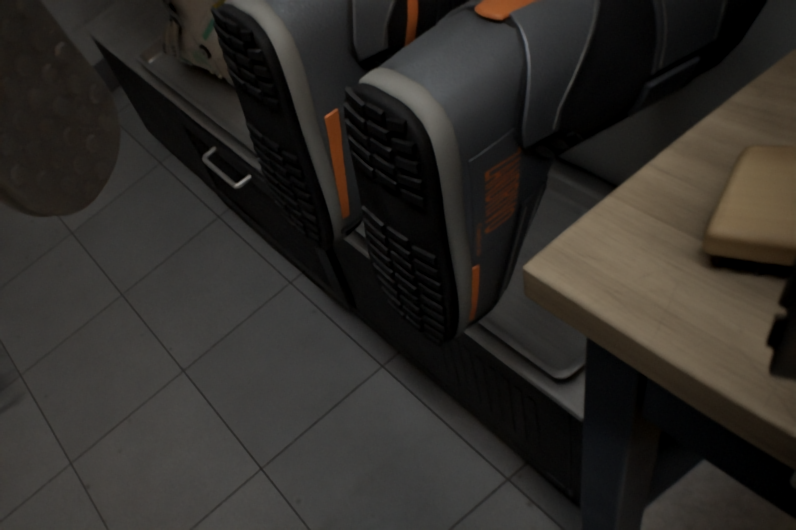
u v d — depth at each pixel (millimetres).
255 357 1478
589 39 518
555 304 429
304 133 682
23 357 1718
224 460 1377
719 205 373
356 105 528
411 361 1297
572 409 839
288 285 1547
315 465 1305
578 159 992
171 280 1680
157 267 1719
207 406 1456
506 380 958
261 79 655
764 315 370
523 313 918
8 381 1693
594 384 535
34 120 108
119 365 1599
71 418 1567
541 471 1115
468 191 547
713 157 425
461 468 1211
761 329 367
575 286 412
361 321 1433
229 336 1531
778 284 376
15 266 1907
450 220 555
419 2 659
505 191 567
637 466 617
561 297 417
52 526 1439
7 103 104
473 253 594
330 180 728
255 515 1296
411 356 1275
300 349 1449
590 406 567
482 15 518
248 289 1582
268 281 1573
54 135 111
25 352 1725
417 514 1197
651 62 561
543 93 516
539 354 882
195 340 1559
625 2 528
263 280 1580
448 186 529
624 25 530
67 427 1558
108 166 121
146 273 1722
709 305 381
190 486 1374
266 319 1520
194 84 1426
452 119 500
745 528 848
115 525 1388
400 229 606
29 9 102
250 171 1271
